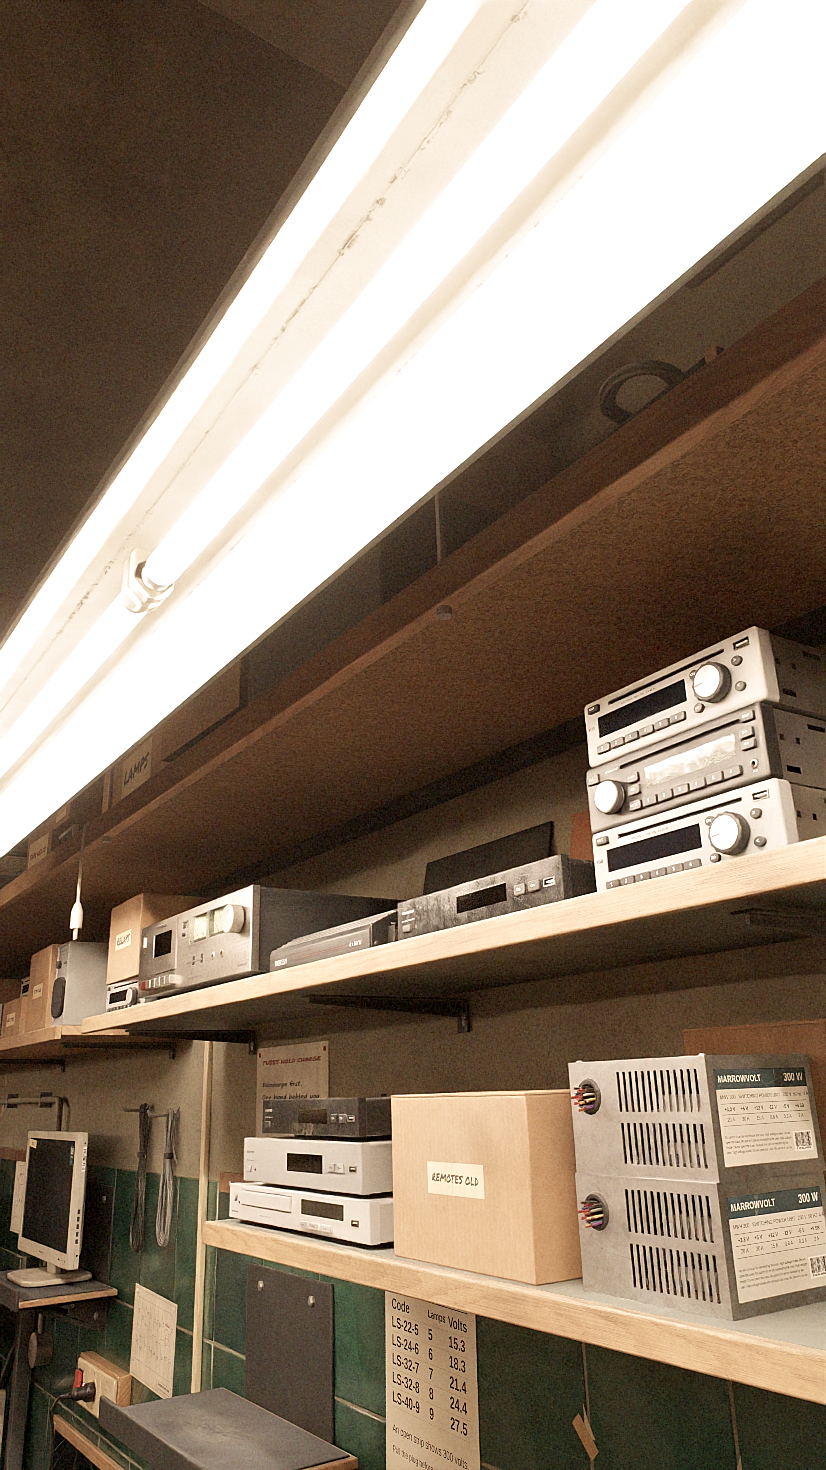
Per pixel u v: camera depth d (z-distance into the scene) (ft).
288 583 2.591
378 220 1.717
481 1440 3.924
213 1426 4.995
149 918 5.687
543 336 1.800
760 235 3.736
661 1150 2.466
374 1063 4.993
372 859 5.330
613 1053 3.680
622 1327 2.334
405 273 1.682
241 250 4.753
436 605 2.918
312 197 1.496
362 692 3.715
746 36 1.393
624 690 2.752
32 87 3.957
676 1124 2.439
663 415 2.245
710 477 2.459
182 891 7.205
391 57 1.234
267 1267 5.523
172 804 5.055
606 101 1.519
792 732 2.409
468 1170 2.996
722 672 2.423
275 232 1.474
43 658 3.372
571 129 1.435
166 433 2.192
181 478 2.415
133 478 2.316
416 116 1.530
